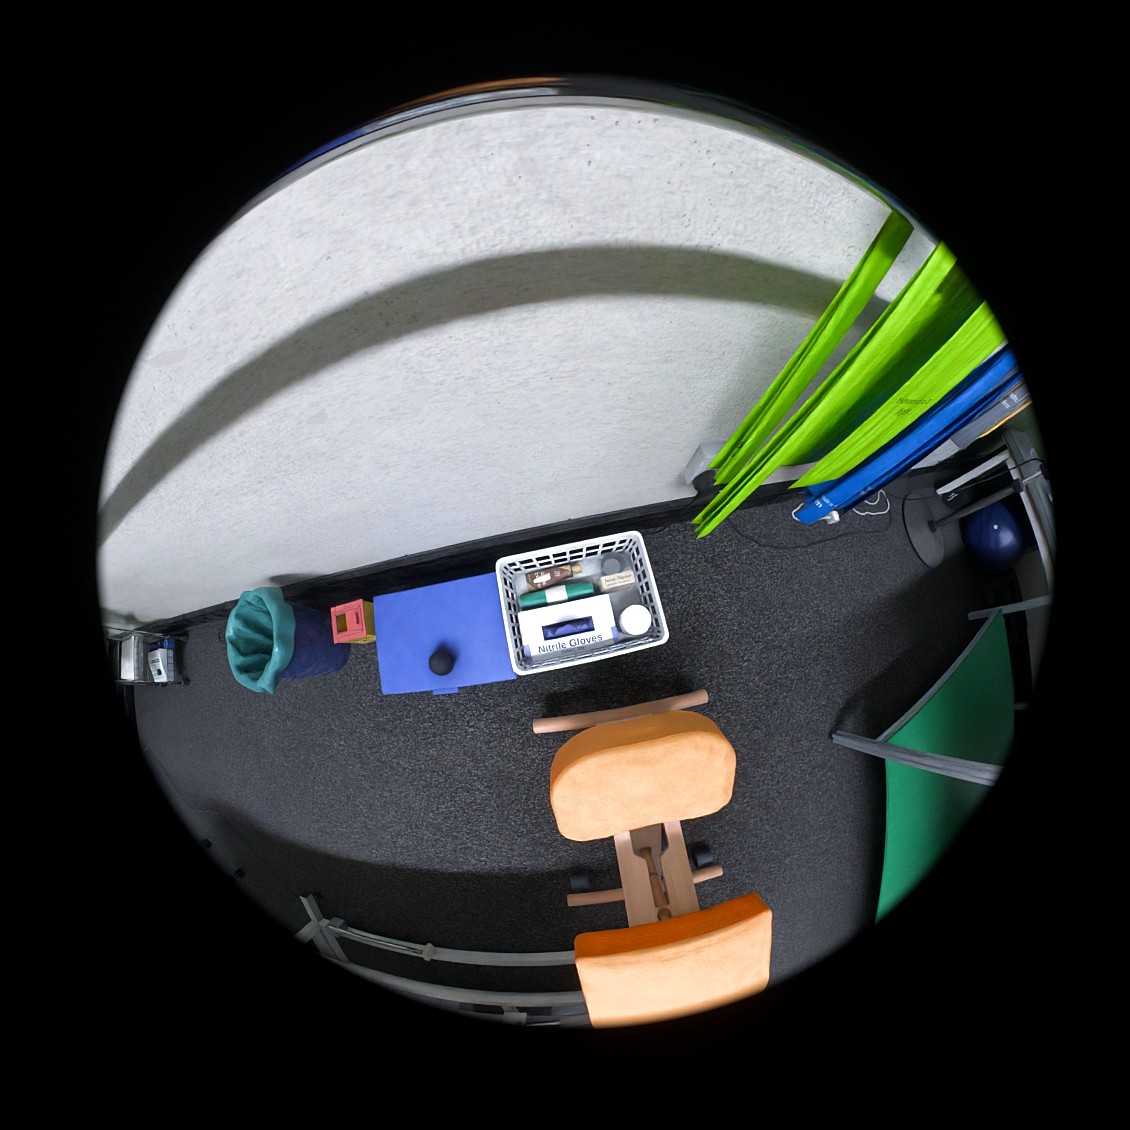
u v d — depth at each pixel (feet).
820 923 1.359
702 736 1.371
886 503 3.107
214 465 0.790
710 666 2.584
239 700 2.316
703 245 0.598
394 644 2.245
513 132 0.267
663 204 0.477
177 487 0.740
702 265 0.668
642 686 2.546
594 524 2.547
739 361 1.109
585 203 0.471
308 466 1.098
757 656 2.595
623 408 1.342
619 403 1.303
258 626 1.931
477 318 0.758
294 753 2.198
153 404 0.379
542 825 2.136
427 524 2.021
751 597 2.772
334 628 2.224
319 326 0.572
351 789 2.141
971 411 0.692
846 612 2.689
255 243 0.257
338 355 0.693
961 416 0.783
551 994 1.162
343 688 2.485
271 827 1.795
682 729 1.415
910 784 1.392
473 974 1.338
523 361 0.973
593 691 2.539
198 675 2.338
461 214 0.439
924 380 0.530
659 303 0.812
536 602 2.339
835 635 2.618
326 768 2.188
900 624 2.603
